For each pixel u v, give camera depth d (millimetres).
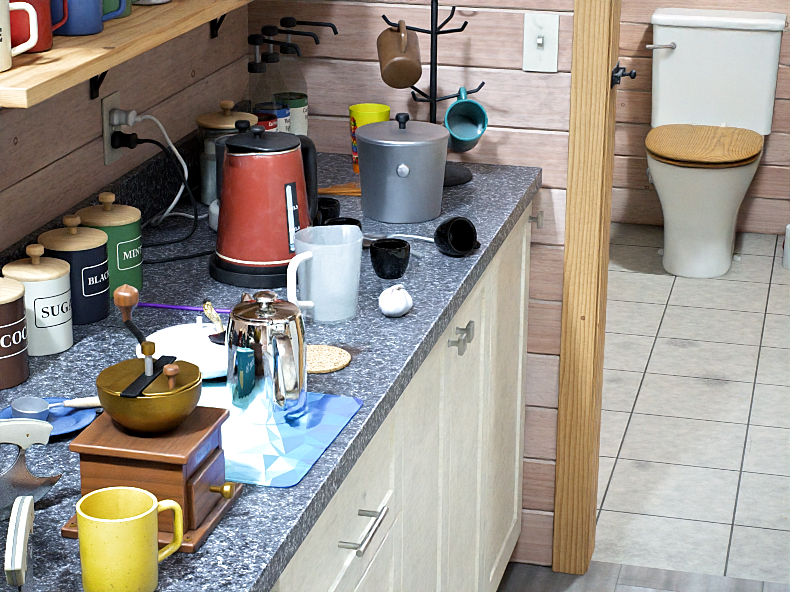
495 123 3508
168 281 2755
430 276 2789
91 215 2656
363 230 3032
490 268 3096
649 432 4501
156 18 2580
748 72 5850
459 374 2936
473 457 3131
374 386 2335
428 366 2654
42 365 2400
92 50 2336
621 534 3943
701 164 5476
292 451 2121
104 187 2909
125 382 1887
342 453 2125
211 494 1936
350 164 3469
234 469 2070
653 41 5909
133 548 1745
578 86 3426
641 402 4696
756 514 4047
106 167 2926
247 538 1906
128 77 2985
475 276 2862
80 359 2424
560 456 3681
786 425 4552
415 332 2538
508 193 3270
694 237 5676
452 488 2924
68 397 2290
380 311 2625
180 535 1817
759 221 6203
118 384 1882
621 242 6104
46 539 1900
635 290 5601
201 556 1864
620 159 6258
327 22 3529
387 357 2440
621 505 4087
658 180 5621
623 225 6306
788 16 5959
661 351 5070
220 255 2754
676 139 5652
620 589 3697
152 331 2534
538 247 3567
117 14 2447
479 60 3476
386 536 2477
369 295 2696
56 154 2730
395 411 2461
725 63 5859
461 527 3074
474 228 2890
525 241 3454
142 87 3050
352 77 3552
